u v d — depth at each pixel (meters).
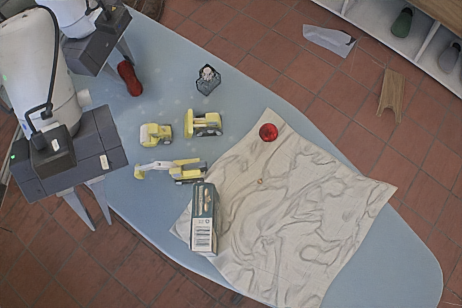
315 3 1.983
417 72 1.824
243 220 0.676
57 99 0.360
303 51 1.859
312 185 0.698
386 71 1.791
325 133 1.697
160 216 0.680
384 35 1.825
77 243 1.521
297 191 0.695
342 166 0.711
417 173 1.625
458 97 1.774
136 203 0.688
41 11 0.324
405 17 1.785
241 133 0.737
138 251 1.514
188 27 1.918
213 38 1.889
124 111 0.756
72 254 1.503
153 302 1.439
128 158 0.720
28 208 1.574
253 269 0.645
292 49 1.863
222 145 0.728
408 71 1.825
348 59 1.844
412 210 1.564
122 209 0.684
